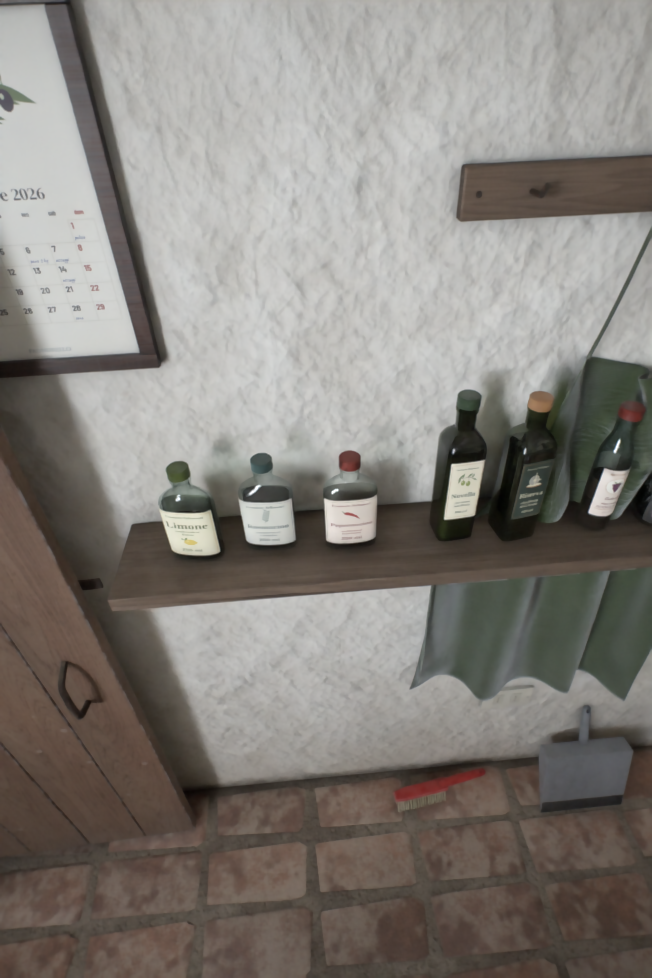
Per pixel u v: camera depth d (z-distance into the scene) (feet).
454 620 3.725
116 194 1.981
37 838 4.705
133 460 2.787
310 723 4.660
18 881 4.759
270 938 4.397
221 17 1.733
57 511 2.958
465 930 4.400
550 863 4.743
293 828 5.020
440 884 4.655
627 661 3.771
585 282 2.381
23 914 4.573
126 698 3.516
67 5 1.646
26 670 3.209
